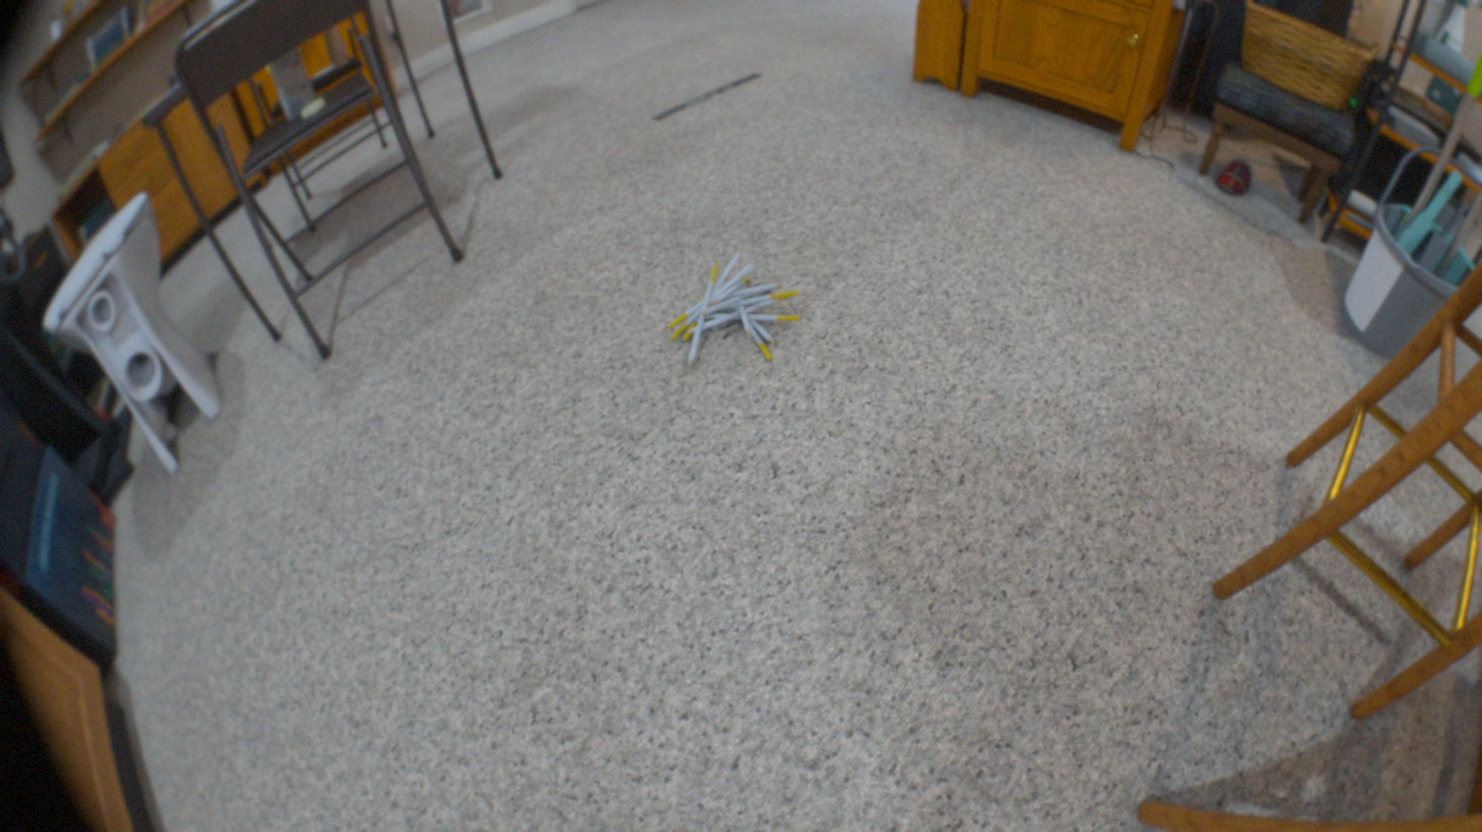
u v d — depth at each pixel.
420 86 2.224
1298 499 0.681
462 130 1.624
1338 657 0.503
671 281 0.992
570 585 0.591
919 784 0.459
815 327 0.914
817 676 0.541
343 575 0.533
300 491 0.610
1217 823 0.290
